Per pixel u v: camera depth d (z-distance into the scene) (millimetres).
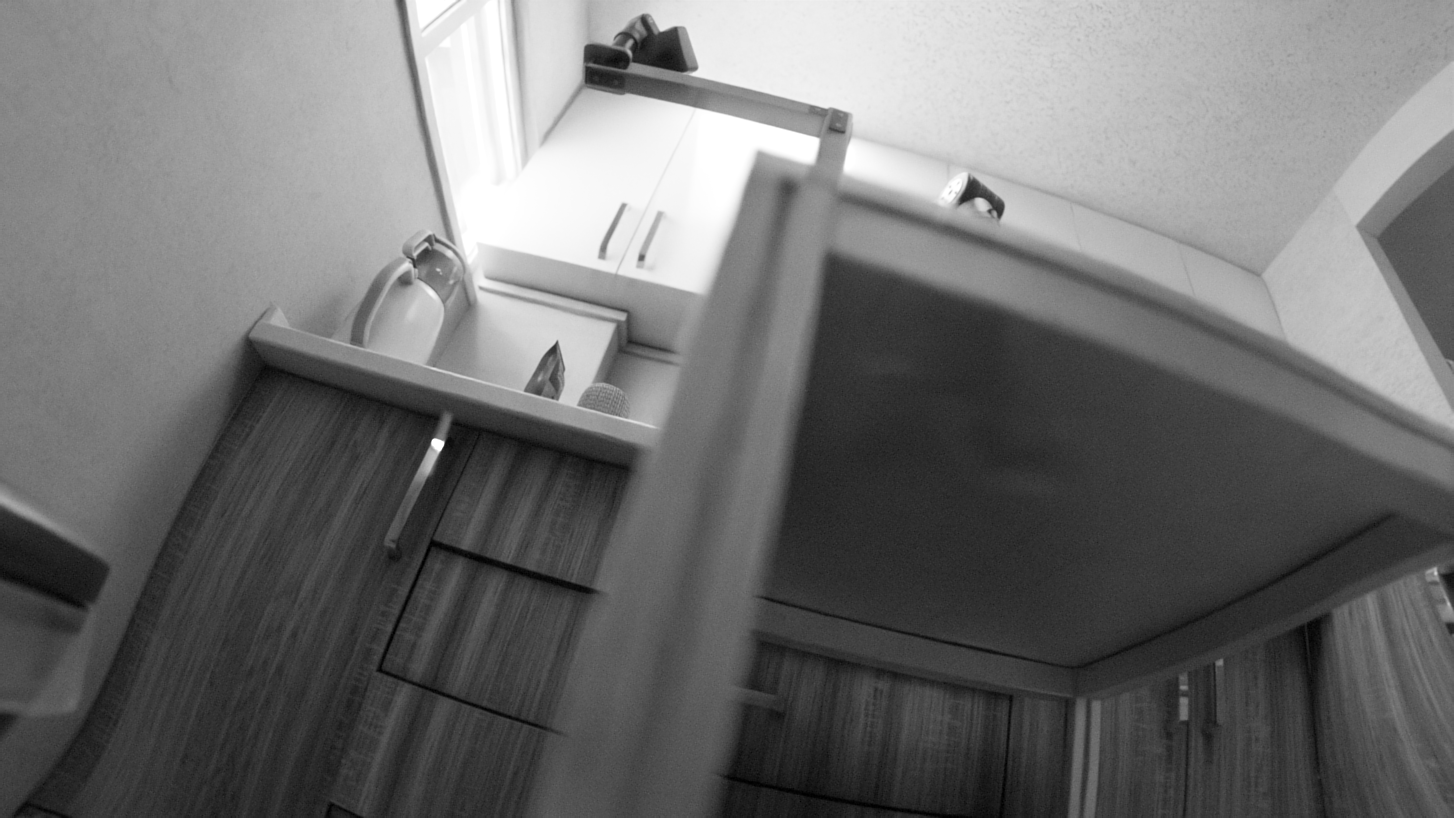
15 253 433
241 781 589
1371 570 351
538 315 1663
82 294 526
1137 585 507
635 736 153
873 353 350
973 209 798
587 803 137
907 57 1790
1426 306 1803
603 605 163
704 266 1618
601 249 1580
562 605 782
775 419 203
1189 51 1500
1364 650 704
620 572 169
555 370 964
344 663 700
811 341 354
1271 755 734
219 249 757
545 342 1619
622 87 736
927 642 705
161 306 669
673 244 1649
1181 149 1754
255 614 708
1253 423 267
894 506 480
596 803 137
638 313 1681
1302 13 1267
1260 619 457
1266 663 821
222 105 672
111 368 598
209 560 732
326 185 960
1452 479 263
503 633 753
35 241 449
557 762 141
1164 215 1962
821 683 766
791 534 557
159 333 676
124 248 578
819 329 345
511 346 1600
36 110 418
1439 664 585
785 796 673
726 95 722
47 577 233
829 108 731
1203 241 1988
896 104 1924
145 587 688
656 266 1599
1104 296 270
